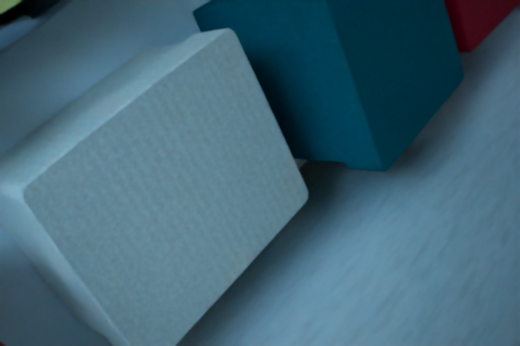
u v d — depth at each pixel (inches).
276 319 15.65
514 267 13.53
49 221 10.73
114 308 11.85
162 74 12.22
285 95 16.45
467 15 19.35
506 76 22.24
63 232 10.94
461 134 19.88
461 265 14.46
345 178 20.51
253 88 13.94
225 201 13.65
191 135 12.82
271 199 14.66
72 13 14.35
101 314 11.85
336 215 18.78
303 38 14.47
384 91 15.24
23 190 10.32
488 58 24.35
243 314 16.37
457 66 18.10
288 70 15.77
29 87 13.79
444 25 17.38
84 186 11.17
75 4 14.37
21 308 14.10
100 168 11.38
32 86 13.84
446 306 13.49
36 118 14.00
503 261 13.88
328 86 14.92
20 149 13.08
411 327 13.41
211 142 13.21
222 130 13.40
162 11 16.21
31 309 14.29
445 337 12.68
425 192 17.86
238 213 13.95
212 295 13.62
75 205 11.07
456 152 19.05
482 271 13.93
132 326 12.18
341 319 14.65
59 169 10.78
